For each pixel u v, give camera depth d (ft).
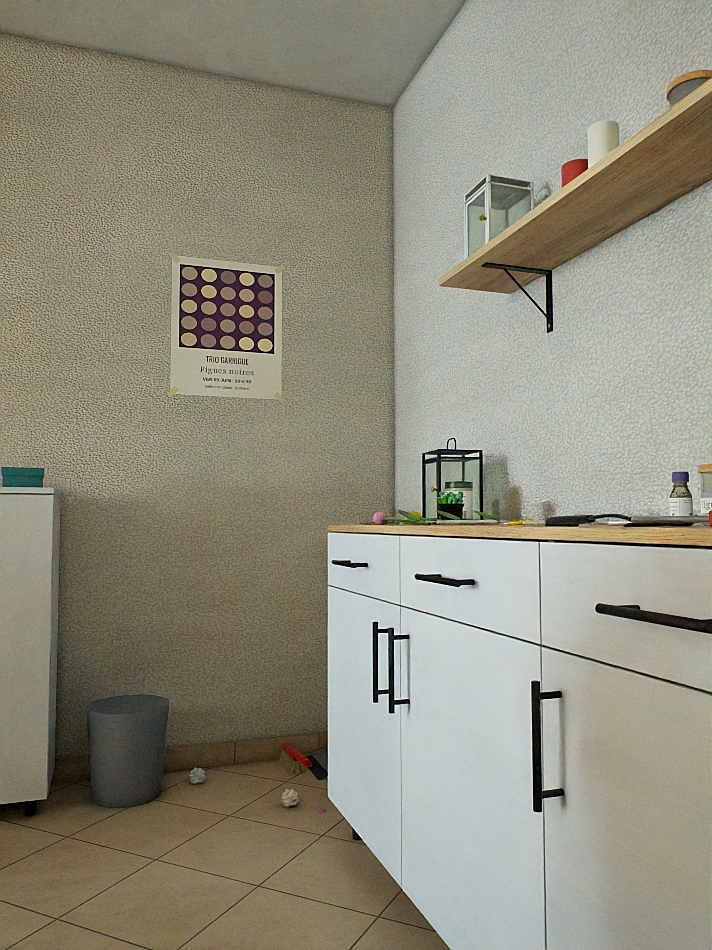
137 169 8.539
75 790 7.656
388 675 4.814
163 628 8.345
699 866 2.469
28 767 6.840
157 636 8.319
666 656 2.631
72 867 5.946
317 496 9.019
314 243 9.191
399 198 9.377
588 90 5.668
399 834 4.967
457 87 7.841
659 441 4.873
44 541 6.993
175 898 5.451
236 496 8.697
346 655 6.125
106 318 8.334
